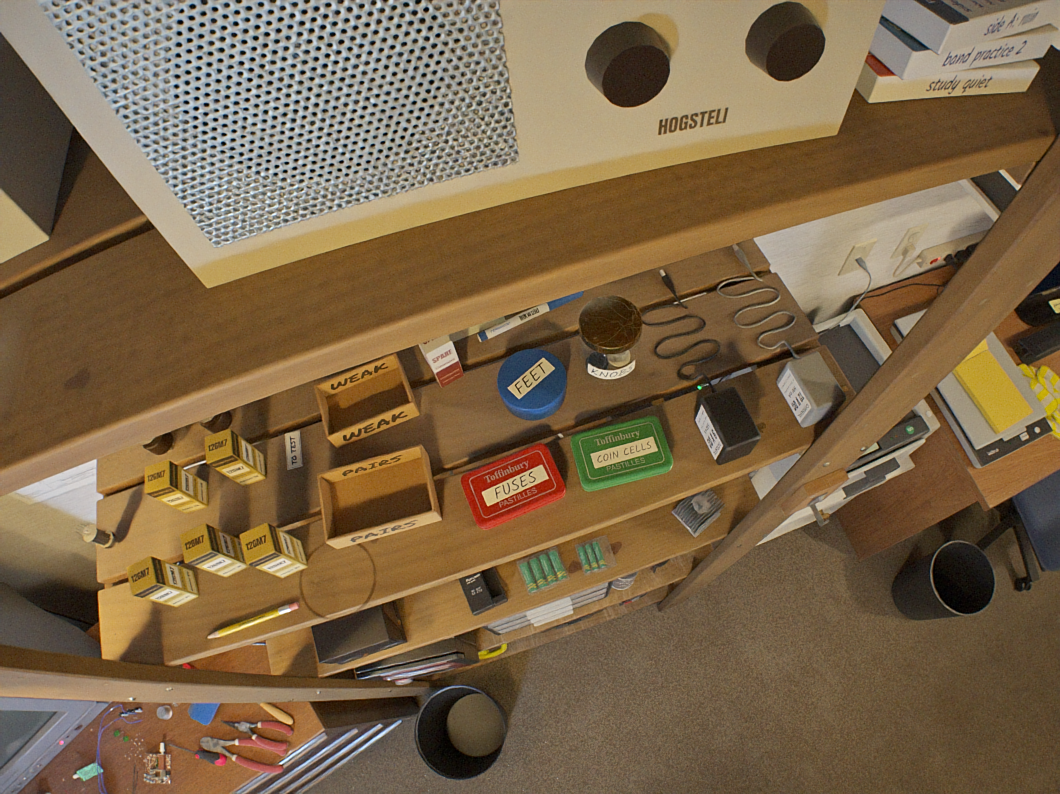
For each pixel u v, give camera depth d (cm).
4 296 25.2
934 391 129.6
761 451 59.8
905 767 154.3
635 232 21.9
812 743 161.5
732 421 56.5
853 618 177.2
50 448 19.9
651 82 18.1
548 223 22.4
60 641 99.9
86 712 101.1
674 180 23.0
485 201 22.7
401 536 58.9
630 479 58.2
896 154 23.0
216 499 62.3
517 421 63.7
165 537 60.7
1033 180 25.4
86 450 20.5
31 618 100.4
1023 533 171.1
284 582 57.6
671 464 57.9
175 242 20.0
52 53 12.8
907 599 168.0
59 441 19.9
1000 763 150.0
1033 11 21.1
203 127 16.4
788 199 22.2
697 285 69.9
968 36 20.8
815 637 176.0
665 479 59.4
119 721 106.7
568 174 22.5
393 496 60.6
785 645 175.9
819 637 175.8
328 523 57.9
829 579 183.7
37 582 136.1
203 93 15.4
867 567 184.0
